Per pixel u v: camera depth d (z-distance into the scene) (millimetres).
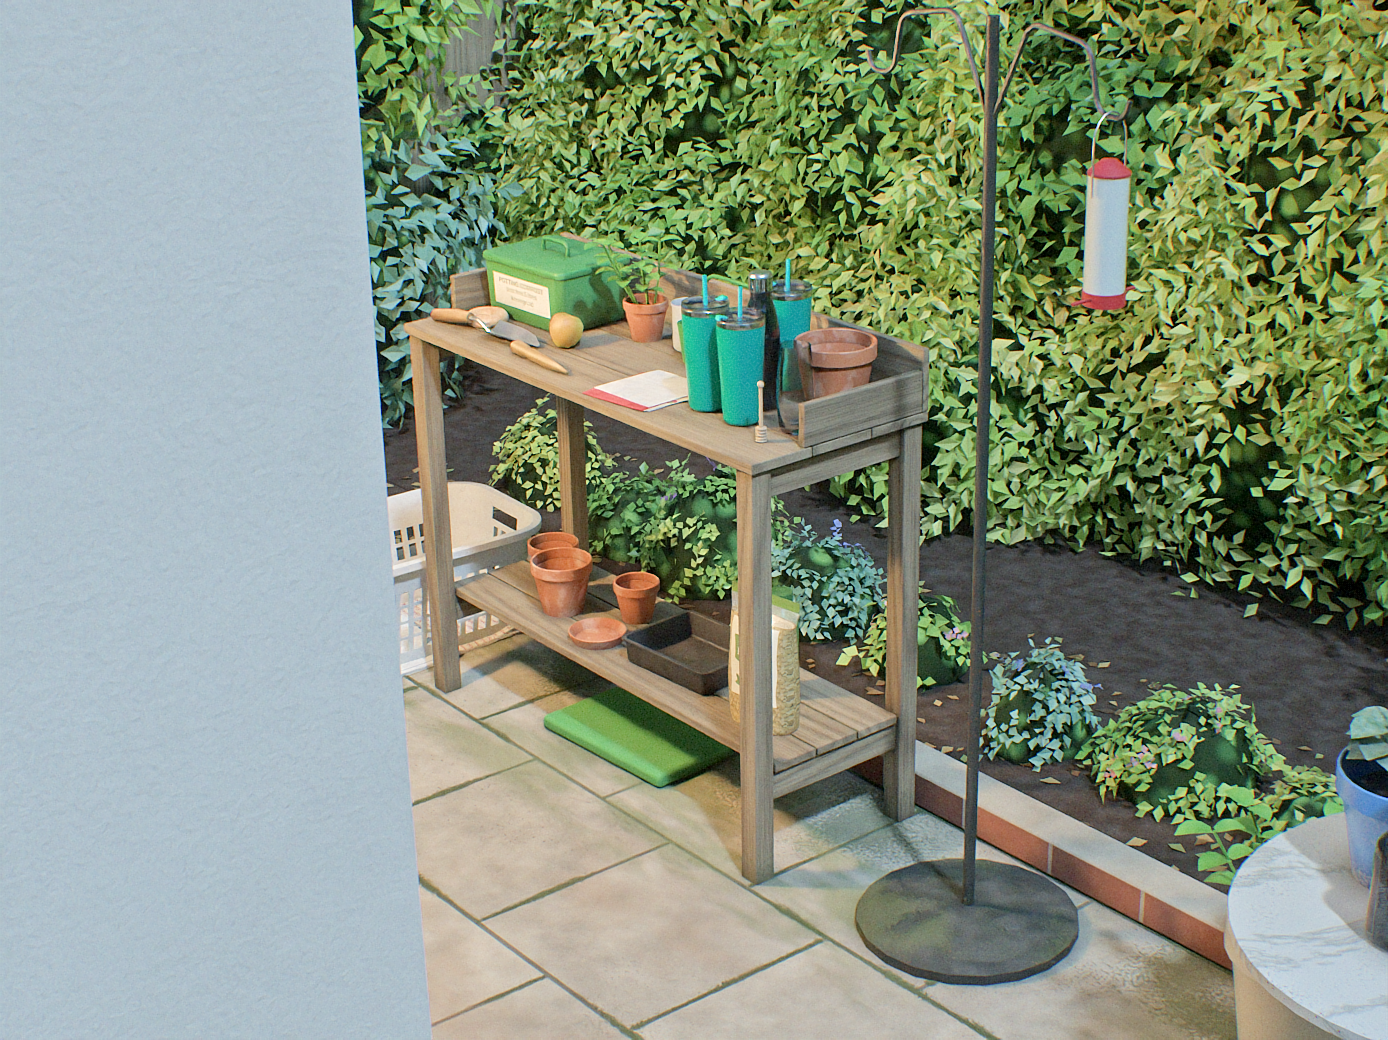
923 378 4050
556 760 4649
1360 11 4493
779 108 5772
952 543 5546
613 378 4294
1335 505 4789
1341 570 4949
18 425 511
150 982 578
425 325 4645
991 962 3870
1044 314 5557
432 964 3947
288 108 532
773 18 5706
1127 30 5324
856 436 3984
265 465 556
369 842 611
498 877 4220
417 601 5017
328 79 536
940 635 4774
